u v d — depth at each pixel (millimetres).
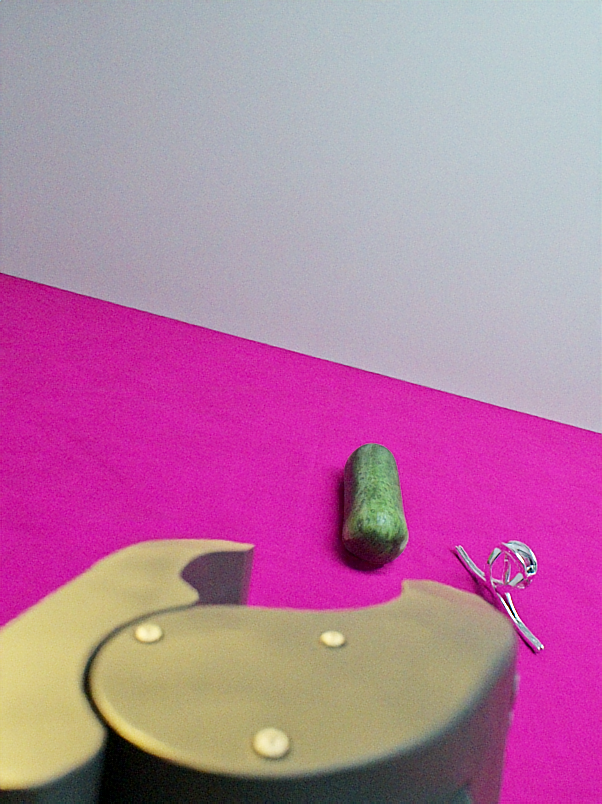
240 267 750
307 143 662
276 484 526
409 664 81
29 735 55
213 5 608
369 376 784
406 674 78
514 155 636
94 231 756
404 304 741
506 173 646
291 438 601
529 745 355
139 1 616
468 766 75
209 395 641
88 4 625
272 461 557
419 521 526
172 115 669
